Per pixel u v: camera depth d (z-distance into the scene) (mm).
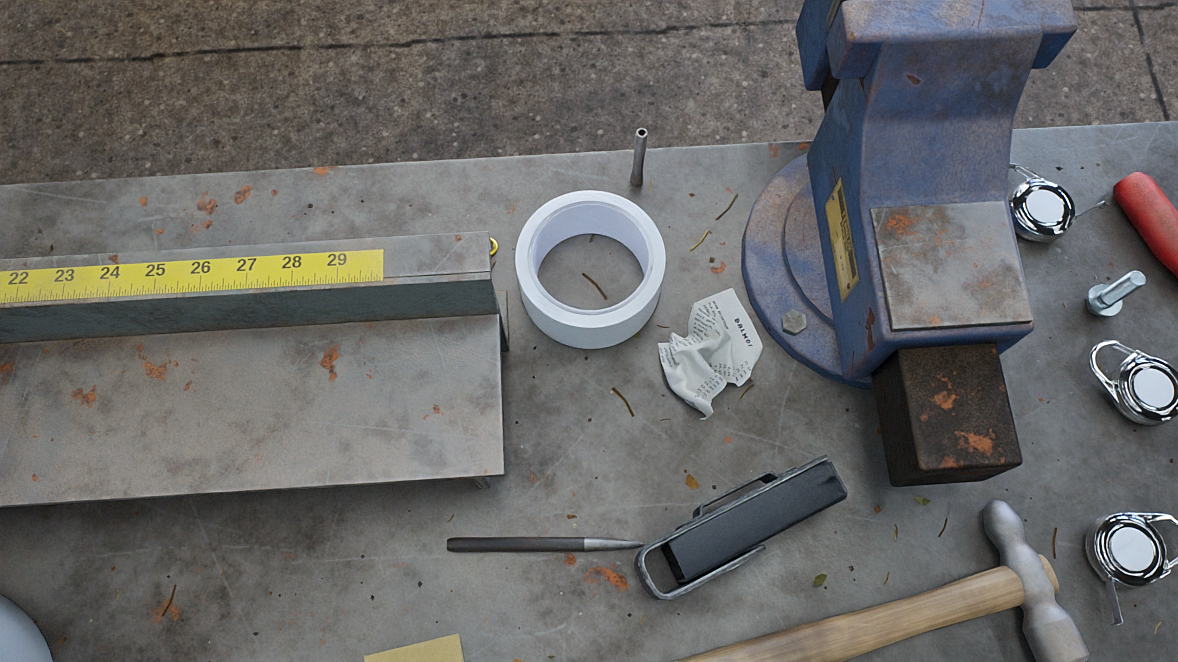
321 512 594
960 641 568
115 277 506
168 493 520
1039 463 607
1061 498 599
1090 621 573
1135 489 601
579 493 599
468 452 529
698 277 652
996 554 587
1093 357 622
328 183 676
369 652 564
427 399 540
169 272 508
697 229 665
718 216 666
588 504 596
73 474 523
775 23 1789
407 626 570
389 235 662
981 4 491
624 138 1699
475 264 511
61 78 1738
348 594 576
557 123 1709
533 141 1696
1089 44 1777
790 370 628
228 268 509
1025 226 650
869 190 535
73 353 548
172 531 589
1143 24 1794
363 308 537
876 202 536
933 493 600
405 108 1719
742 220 667
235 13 1791
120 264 510
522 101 1725
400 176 678
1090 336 638
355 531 590
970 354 530
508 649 566
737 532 543
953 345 532
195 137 1695
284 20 1786
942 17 488
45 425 533
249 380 543
